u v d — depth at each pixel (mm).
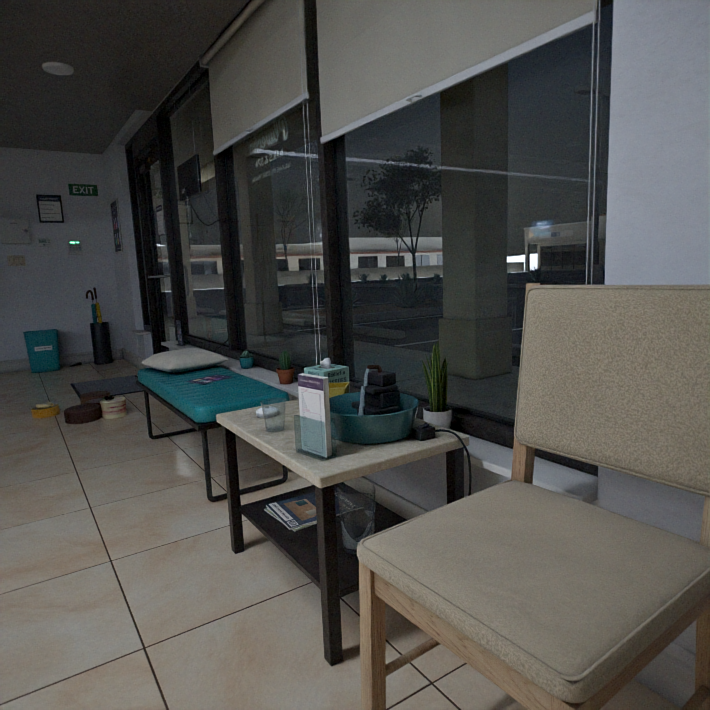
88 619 1543
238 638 1436
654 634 727
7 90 3584
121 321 6449
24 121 4818
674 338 923
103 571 1794
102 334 6170
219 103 3148
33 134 5251
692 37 995
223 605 1582
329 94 2153
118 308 6482
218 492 2407
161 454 2958
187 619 1524
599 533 951
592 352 1042
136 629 1492
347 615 1512
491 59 1450
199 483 2521
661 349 939
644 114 1083
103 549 1941
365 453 1367
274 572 1745
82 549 1947
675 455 922
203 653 1384
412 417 1472
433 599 807
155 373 3030
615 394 1009
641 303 968
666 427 934
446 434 1493
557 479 1352
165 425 3536
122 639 1451
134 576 1756
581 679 636
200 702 1225
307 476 1272
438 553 901
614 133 1139
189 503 2303
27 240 5837
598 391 1037
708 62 978
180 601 1610
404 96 1776
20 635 1485
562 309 1096
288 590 1644
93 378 5346
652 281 1110
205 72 3476
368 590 970
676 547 899
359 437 1427
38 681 1310
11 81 3428
